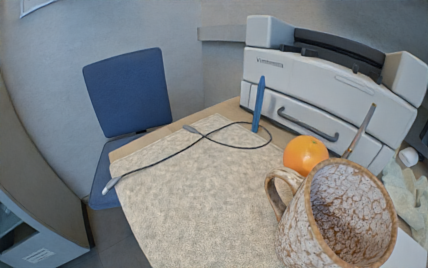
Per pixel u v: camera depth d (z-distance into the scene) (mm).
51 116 467
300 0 381
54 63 377
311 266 54
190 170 214
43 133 452
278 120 300
